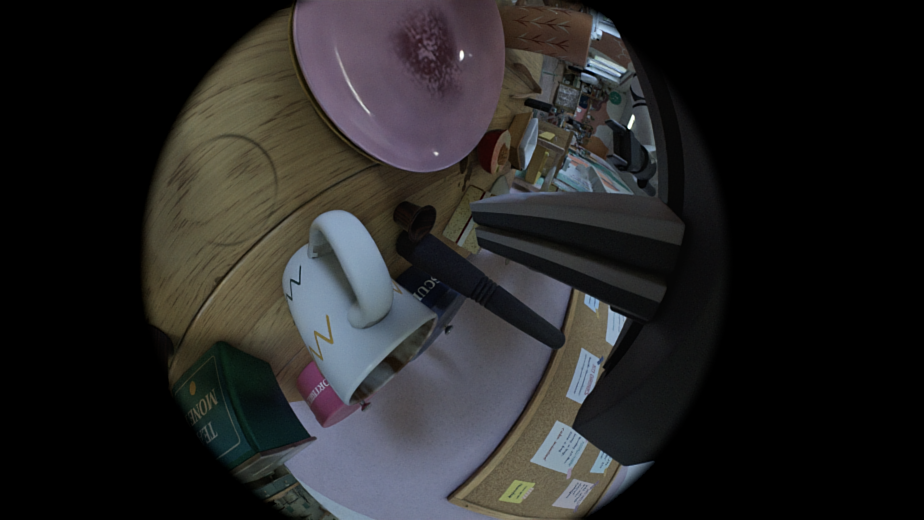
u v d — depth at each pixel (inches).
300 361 5.10
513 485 4.66
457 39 1.97
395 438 8.91
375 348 2.15
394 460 7.35
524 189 33.61
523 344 14.53
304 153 2.32
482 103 4.63
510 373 12.83
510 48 3.21
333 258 3.33
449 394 11.89
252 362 2.51
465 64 2.91
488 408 10.85
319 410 4.32
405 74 2.27
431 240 6.53
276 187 2.21
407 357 4.56
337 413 4.69
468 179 9.10
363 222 5.03
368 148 2.73
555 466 5.00
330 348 2.13
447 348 14.63
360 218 4.83
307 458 5.29
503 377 12.65
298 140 2.03
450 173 7.36
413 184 5.89
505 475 5.69
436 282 8.84
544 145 21.74
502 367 13.27
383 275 2.02
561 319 15.84
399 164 3.66
